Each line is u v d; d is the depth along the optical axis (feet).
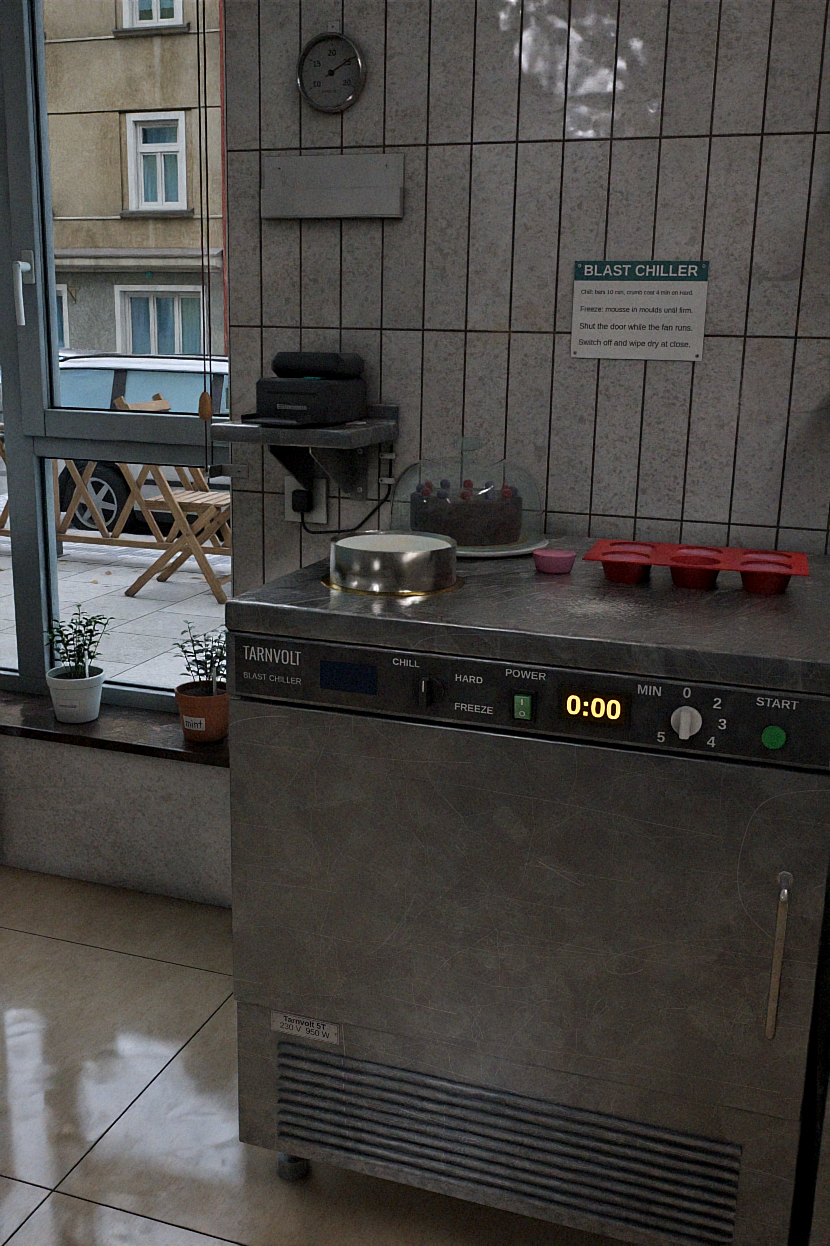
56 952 7.769
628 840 4.495
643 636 4.392
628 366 6.353
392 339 6.746
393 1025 5.018
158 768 8.347
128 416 8.495
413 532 5.507
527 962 4.747
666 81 5.990
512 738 4.559
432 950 4.877
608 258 6.267
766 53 5.816
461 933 4.816
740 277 6.076
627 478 6.484
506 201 6.375
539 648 4.445
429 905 4.836
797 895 4.328
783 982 4.417
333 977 5.064
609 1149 4.835
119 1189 5.638
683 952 4.520
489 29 6.213
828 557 6.121
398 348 6.746
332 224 6.715
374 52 6.431
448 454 6.785
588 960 4.657
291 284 6.872
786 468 6.204
